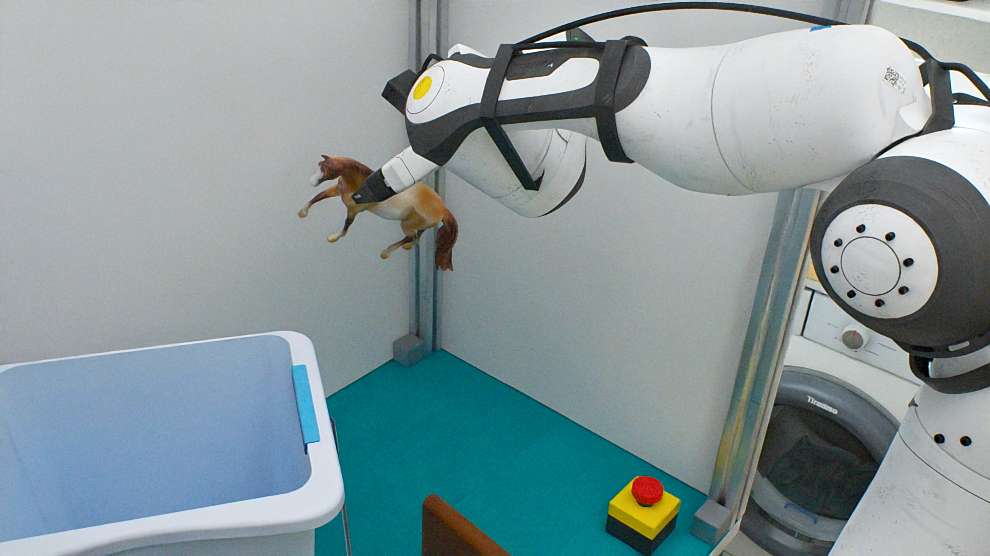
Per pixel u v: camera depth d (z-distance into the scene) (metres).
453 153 0.771
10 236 0.906
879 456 1.601
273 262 1.200
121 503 0.998
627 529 1.153
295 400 0.909
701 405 1.197
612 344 1.260
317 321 1.311
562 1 1.101
